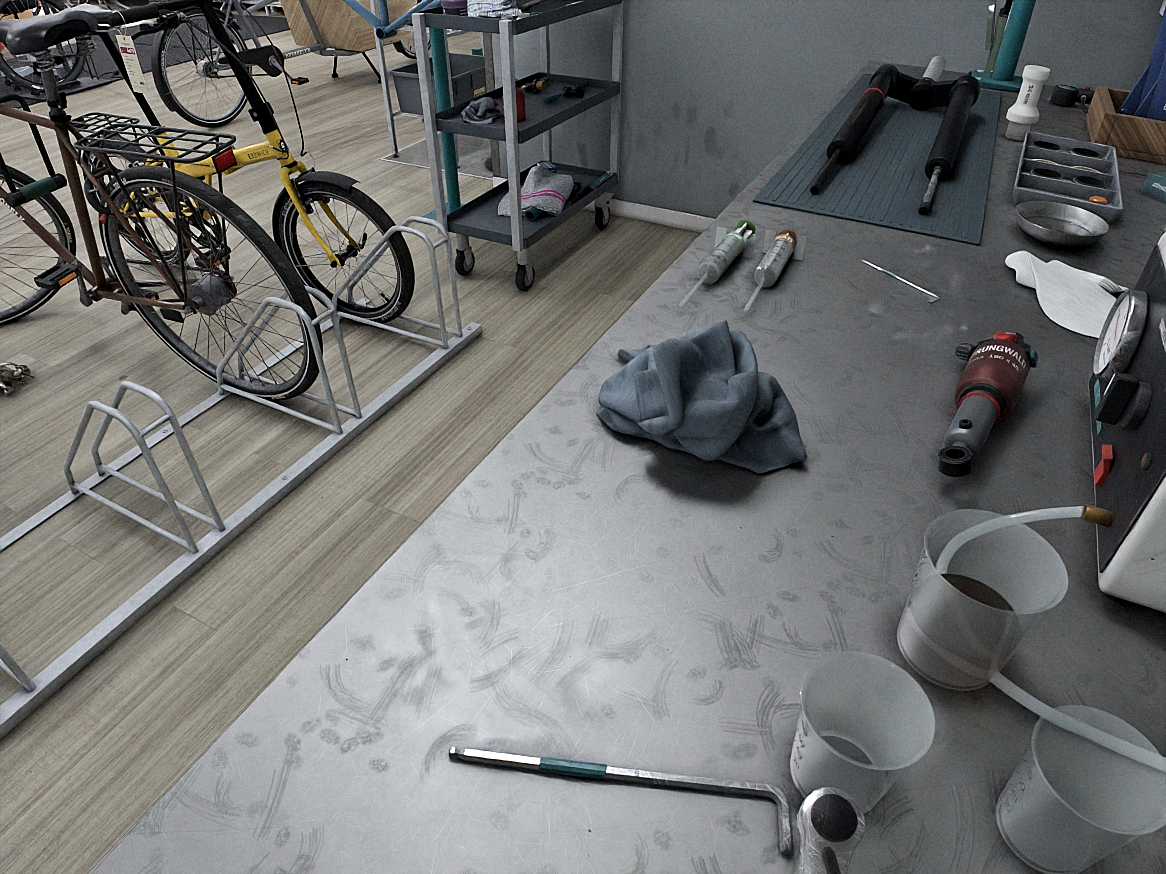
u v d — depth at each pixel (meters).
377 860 0.313
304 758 0.350
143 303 1.925
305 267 2.385
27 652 1.426
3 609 1.508
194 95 4.901
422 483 1.833
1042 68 1.083
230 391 2.079
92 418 2.037
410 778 0.343
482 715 0.369
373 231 3.042
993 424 0.560
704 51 2.626
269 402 2.019
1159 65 1.125
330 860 0.313
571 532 0.470
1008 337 0.584
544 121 2.318
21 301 2.589
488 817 0.329
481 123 2.370
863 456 0.529
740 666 0.392
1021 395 0.590
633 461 0.524
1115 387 0.427
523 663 0.394
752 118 2.685
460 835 0.323
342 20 4.605
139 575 1.590
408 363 2.258
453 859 0.314
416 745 0.356
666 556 0.454
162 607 1.523
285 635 1.474
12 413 2.055
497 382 2.179
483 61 3.800
